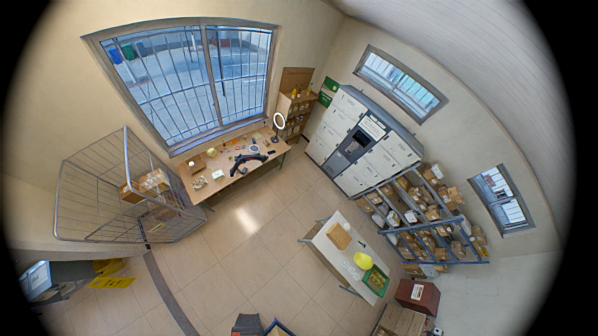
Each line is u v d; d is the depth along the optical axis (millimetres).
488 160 829
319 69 2042
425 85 1167
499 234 803
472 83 614
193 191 1432
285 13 934
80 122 438
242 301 1457
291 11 941
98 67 369
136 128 852
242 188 2422
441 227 1375
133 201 1027
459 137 1057
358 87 1851
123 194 914
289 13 952
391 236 2345
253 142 2037
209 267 1597
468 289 949
